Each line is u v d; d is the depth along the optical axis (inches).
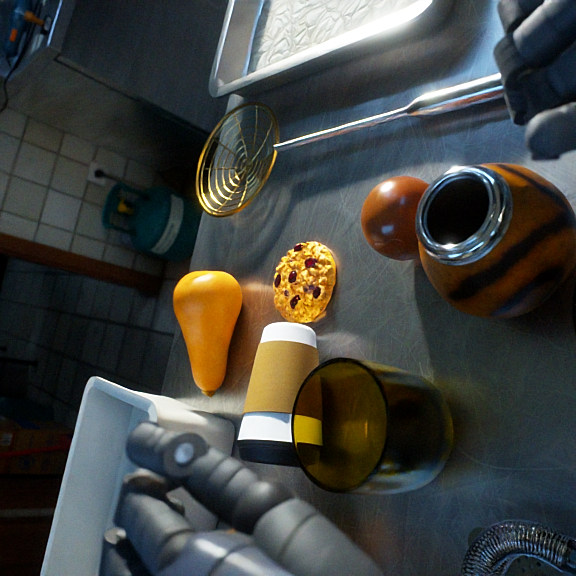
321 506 16.19
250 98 25.00
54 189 87.92
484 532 11.98
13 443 103.09
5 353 161.53
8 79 73.43
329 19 21.68
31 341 146.61
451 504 13.28
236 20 25.35
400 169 17.20
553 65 7.45
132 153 92.86
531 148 7.17
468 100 15.17
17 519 83.97
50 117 83.22
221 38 25.22
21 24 71.75
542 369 12.50
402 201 14.00
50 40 60.82
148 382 95.27
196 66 75.30
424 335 15.05
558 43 7.51
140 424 7.97
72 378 120.09
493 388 13.24
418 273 15.71
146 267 99.43
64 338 129.39
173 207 87.77
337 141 19.77
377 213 14.29
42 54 62.88
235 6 25.32
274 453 15.03
